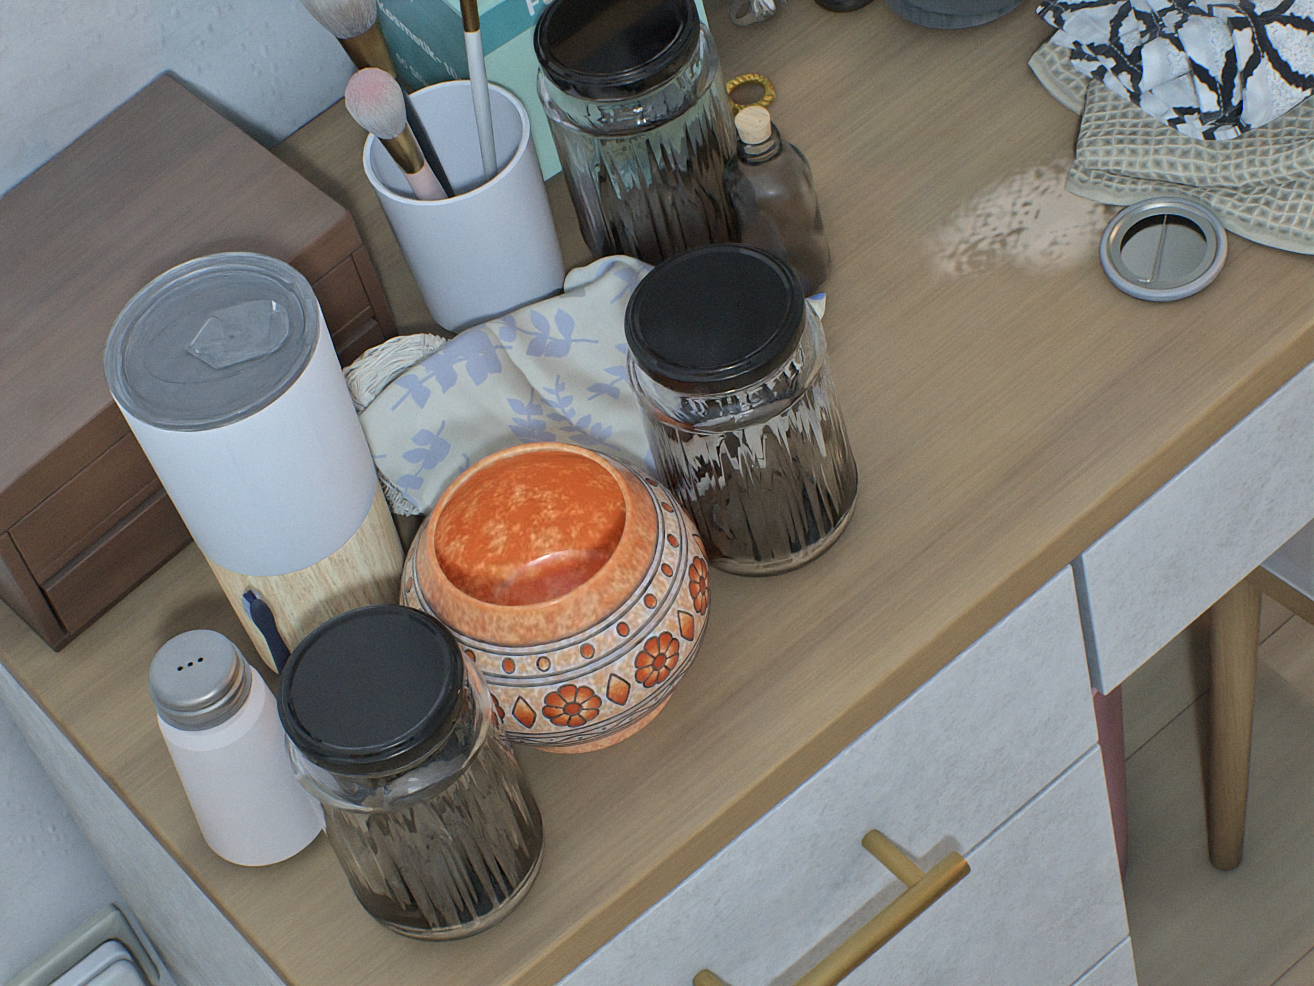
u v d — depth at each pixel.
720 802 1.350
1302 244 1.459
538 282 1.514
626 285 1.483
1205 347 1.442
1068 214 1.503
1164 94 1.495
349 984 1.332
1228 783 2.070
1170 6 1.496
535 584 1.414
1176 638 2.274
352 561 1.368
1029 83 1.559
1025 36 1.578
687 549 1.338
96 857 1.868
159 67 1.576
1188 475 1.444
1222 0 1.472
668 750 1.371
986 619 1.397
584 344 1.482
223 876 1.377
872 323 1.488
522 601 1.410
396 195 1.460
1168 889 2.156
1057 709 1.484
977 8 1.571
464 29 1.462
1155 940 2.135
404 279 1.562
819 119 1.571
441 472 1.407
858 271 1.508
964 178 1.530
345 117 1.637
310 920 1.355
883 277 1.503
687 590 1.331
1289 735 2.208
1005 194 1.518
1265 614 2.270
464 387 1.437
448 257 1.482
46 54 1.527
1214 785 2.080
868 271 1.507
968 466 1.428
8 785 1.788
